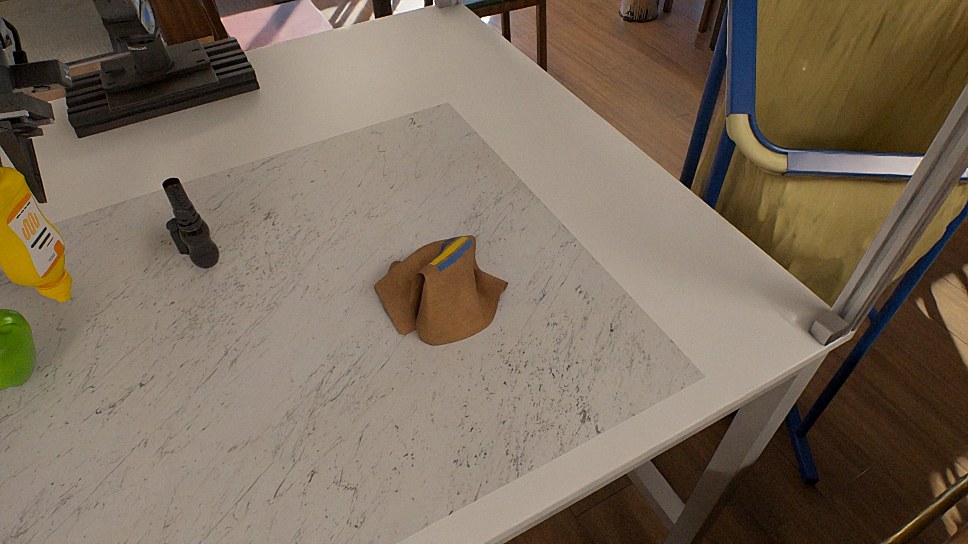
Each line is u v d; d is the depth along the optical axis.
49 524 0.615
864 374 1.803
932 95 1.106
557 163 1.011
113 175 1.005
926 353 1.851
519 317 0.792
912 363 1.827
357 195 0.960
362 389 0.721
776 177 0.989
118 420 0.696
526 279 0.836
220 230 0.910
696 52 3.123
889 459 1.621
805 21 1.067
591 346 0.759
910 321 1.935
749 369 0.735
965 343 1.874
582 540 1.492
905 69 1.123
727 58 0.970
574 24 3.345
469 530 0.610
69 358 0.755
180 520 0.618
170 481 0.646
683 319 0.787
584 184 0.973
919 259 1.159
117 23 1.013
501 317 0.792
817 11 1.047
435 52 1.270
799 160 0.939
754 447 0.967
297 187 0.975
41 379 0.734
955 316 1.946
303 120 1.106
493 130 1.077
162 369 0.743
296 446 0.673
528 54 3.123
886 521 1.510
